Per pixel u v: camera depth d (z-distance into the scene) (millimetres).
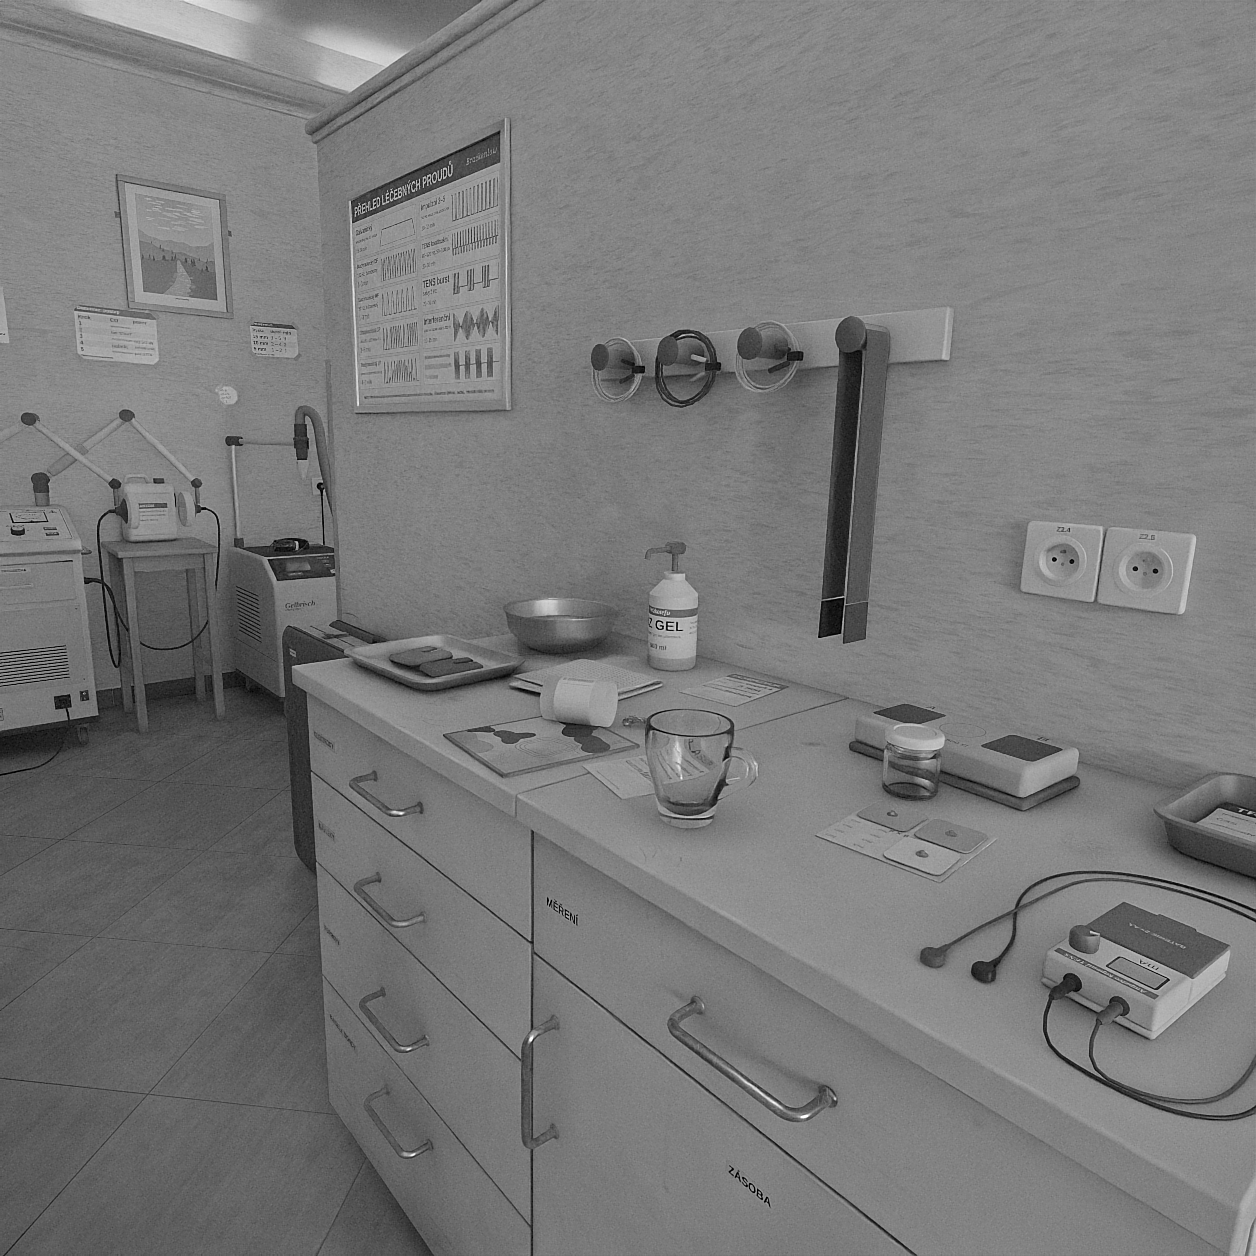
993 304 975
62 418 3502
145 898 2246
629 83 1370
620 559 1525
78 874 2359
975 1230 522
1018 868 709
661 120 1328
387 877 1143
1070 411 926
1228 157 796
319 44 3880
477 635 1935
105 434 3400
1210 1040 505
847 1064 583
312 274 4040
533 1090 913
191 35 3564
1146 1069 480
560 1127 880
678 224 1326
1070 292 912
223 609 4039
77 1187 1385
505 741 966
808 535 1208
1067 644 957
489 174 1678
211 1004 1836
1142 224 854
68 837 2571
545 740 973
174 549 3404
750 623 1310
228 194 3754
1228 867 710
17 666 3094
